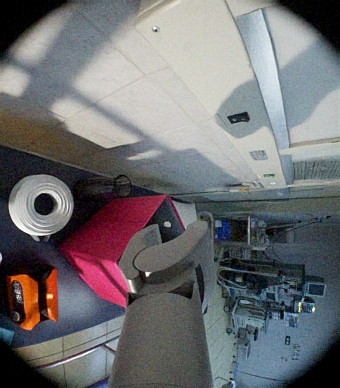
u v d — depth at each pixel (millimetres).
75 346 1346
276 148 458
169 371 88
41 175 501
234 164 836
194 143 650
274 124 356
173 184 1263
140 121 531
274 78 243
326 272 4199
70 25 249
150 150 728
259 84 258
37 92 405
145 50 303
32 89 394
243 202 2705
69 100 441
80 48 295
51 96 423
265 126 365
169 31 188
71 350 1310
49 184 518
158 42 203
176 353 99
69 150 760
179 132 582
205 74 248
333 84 245
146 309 130
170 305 132
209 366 106
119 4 221
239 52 208
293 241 4480
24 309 423
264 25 170
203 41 198
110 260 431
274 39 195
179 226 679
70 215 563
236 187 1255
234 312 4031
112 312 729
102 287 592
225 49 206
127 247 201
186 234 205
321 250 4351
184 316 126
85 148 736
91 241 532
